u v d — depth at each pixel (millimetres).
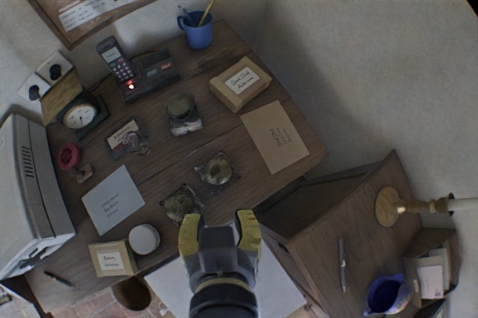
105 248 384
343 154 703
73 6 220
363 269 374
